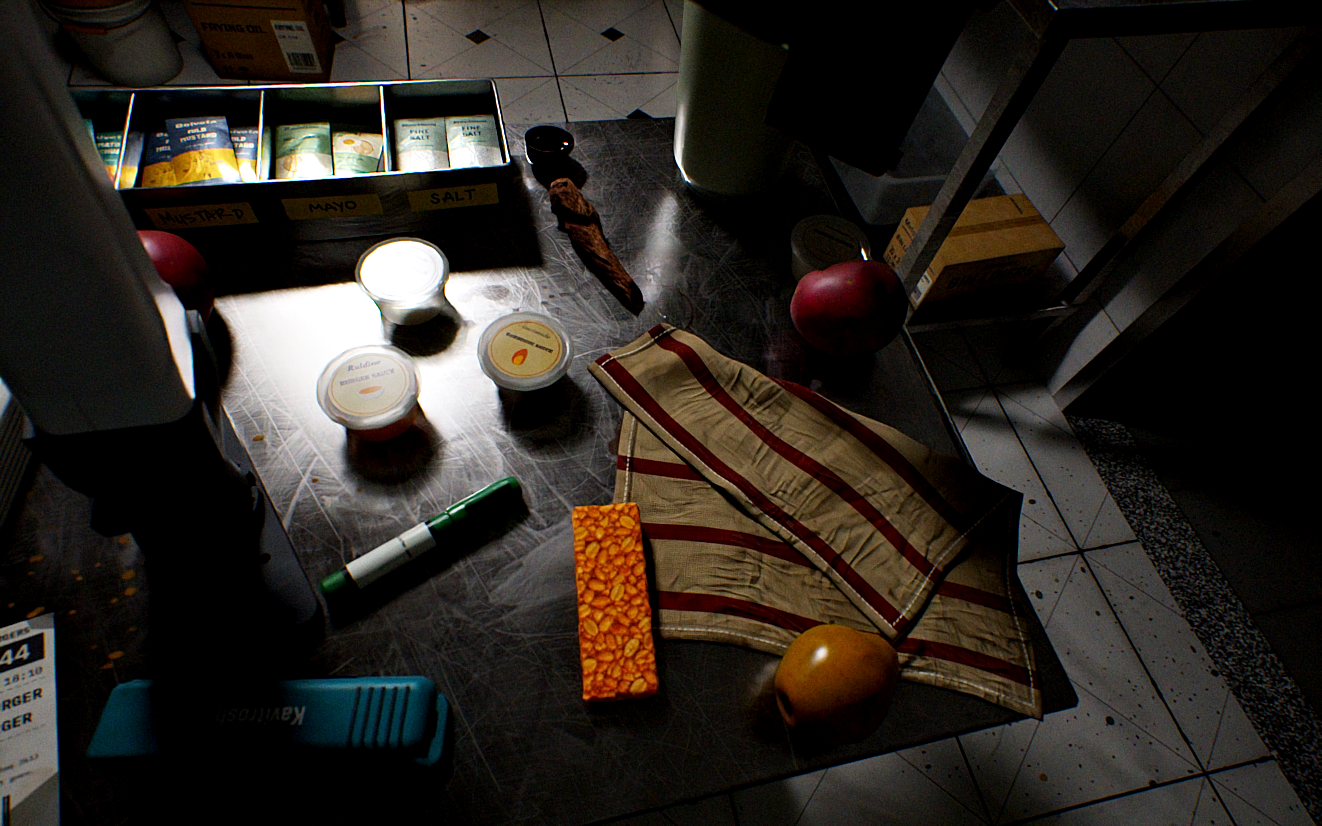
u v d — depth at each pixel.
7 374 0.262
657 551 0.449
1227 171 1.254
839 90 0.282
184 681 0.348
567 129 0.656
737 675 0.416
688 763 0.388
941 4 0.258
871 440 0.495
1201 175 1.249
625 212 0.607
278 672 0.390
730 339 0.546
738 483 0.473
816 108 0.377
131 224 0.260
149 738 0.324
